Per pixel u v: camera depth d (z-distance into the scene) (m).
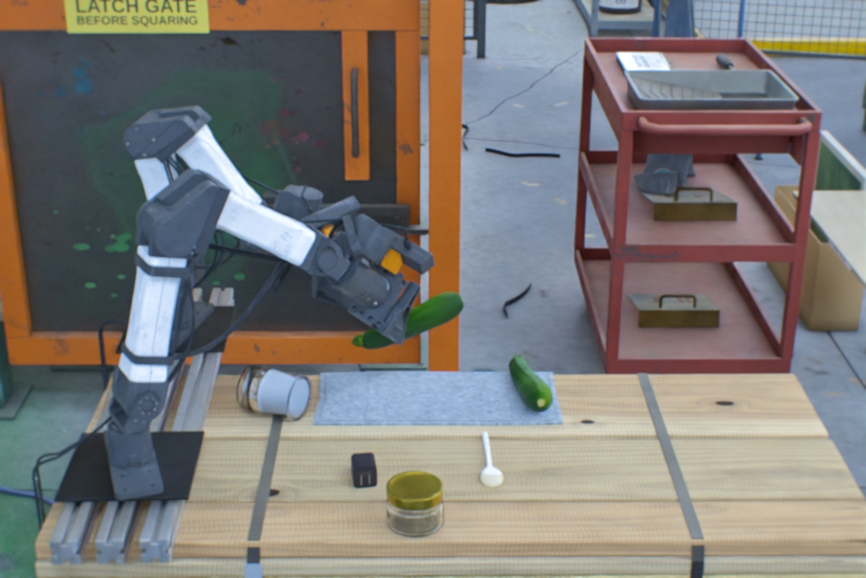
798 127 3.212
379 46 3.248
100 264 3.470
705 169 4.127
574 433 2.215
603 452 2.157
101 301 3.513
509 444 2.180
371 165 3.370
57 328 3.543
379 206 3.336
